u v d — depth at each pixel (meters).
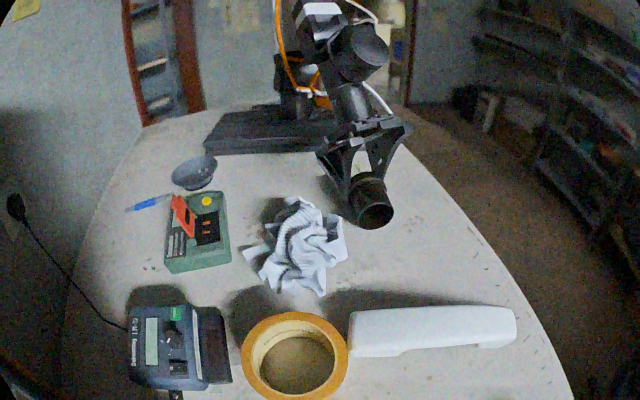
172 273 0.318
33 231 0.203
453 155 1.997
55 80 0.245
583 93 1.165
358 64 0.290
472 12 2.068
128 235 0.378
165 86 1.886
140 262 0.338
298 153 0.563
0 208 0.105
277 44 0.432
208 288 0.317
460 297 0.302
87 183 0.419
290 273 0.317
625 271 0.861
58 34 0.194
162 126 0.731
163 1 1.130
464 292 0.307
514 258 1.196
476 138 2.269
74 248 0.333
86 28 0.305
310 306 0.304
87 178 0.420
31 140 0.199
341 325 0.285
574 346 0.676
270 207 0.437
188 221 0.324
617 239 0.875
